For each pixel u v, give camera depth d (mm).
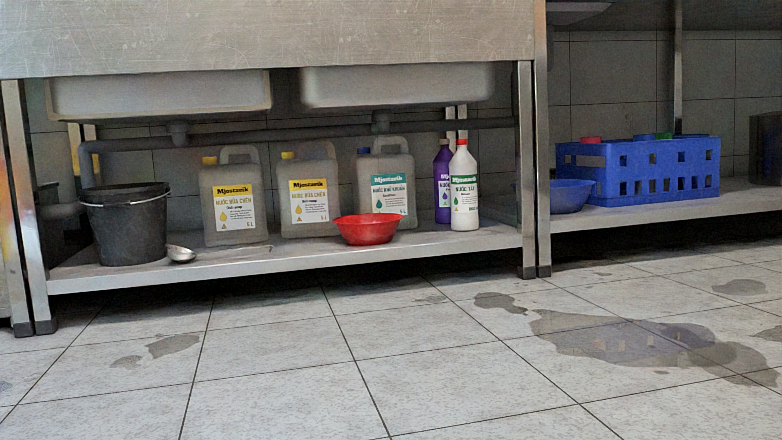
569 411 875
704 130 2495
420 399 945
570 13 1802
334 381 1034
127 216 1468
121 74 1405
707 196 1913
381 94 1551
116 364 1168
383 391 983
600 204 1859
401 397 957
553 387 959
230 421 905
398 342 1210
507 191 2329
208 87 1453
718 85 2483
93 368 1153
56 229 1682
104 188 1606
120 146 1791
